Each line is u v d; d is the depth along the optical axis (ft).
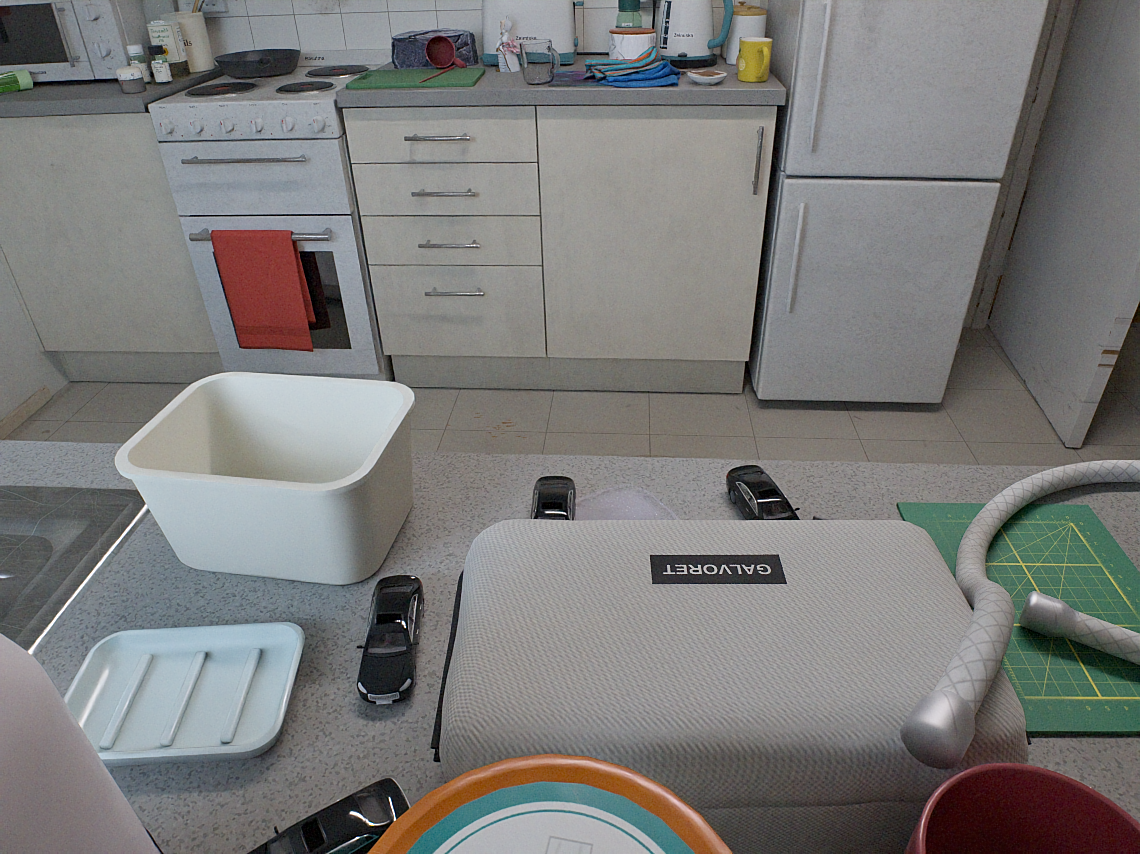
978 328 9.067
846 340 7.107
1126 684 1.289
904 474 1.815
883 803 0.949
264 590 1.529
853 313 6.953
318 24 7.701
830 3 5.471
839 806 0.944
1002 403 7.664
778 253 6.694
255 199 6.737
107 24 6.688
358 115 6.380
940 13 5.575
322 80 7.078
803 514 1.700
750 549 1.184
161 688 1.310
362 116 6.383
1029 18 5.546
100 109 6.396
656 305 7.169
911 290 6.794
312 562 1.488
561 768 0.742
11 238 7.188
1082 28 7.063
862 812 0.958
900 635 1.036
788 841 0.994
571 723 0.934
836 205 6.423
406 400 1.594
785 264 6.740
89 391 8.153
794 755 0.916
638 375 7.847
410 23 7.650
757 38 6.273
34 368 7.822
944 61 5.754
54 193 6.913
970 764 0.916
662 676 0.987
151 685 1.316
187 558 1.545
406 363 7.943
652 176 6.512
